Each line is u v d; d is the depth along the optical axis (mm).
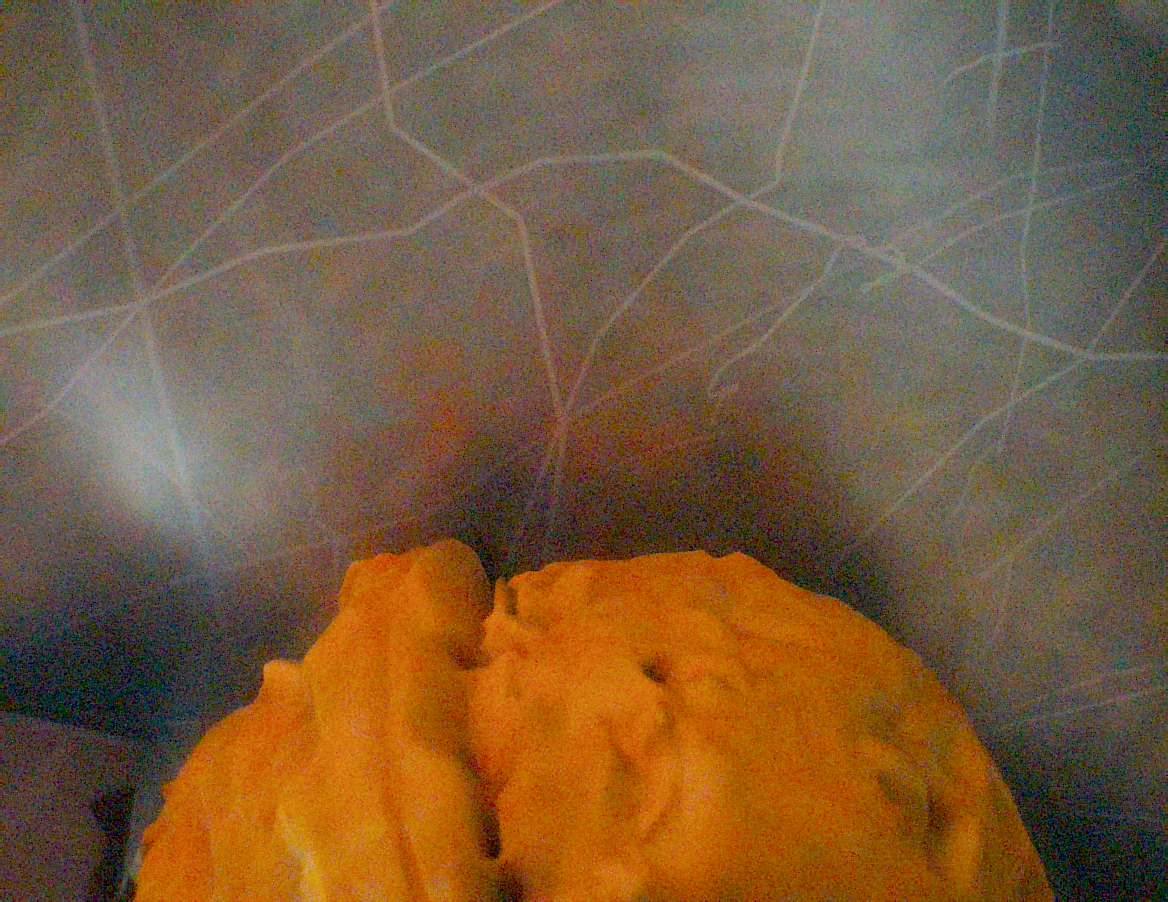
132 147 82
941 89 81
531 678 69
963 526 88
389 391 86
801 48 81
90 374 86
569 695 68
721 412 86
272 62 81
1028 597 89
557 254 84
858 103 81
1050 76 81
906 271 84
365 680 68
